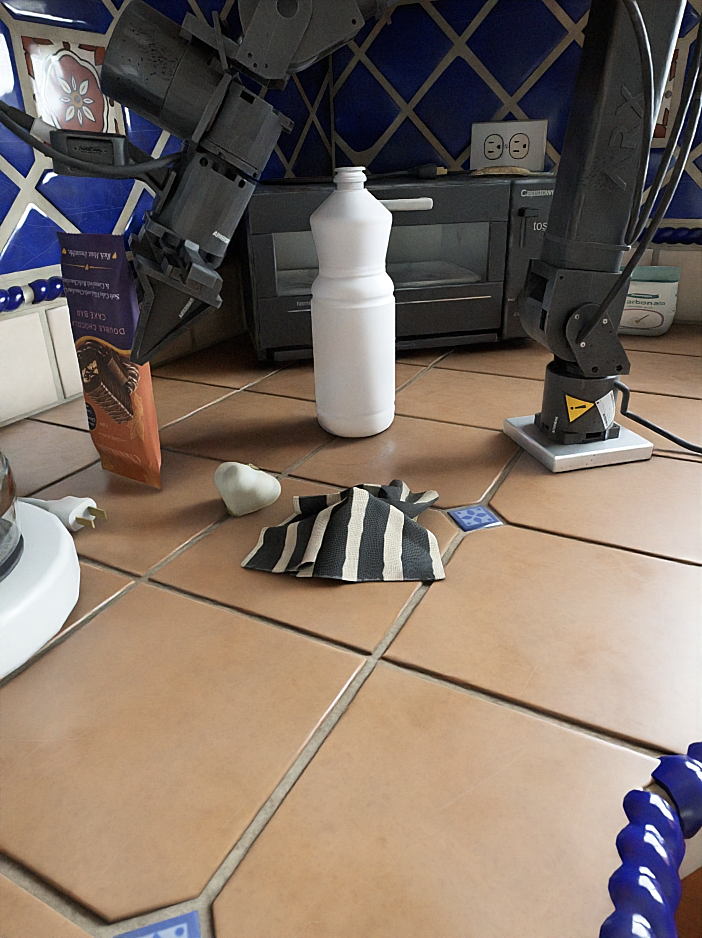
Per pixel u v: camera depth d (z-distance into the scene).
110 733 0.315
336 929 0.233
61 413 0.714
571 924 0.232
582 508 0.496
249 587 0.417
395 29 1.015
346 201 0.546
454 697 0.330
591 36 0.468
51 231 0.692
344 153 1.130
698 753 0.293
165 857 0.258
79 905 0.245
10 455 0.616
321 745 0.306
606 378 0.542
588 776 0.286
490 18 0.950
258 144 0.451
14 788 0.289
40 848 0.263
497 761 0.295
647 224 0.961
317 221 0.552
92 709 0.329
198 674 0.349
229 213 0.466
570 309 0.512
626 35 0.441
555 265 0.514
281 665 0.353
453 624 0.379
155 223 0.451
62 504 0.492
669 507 0.493
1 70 0.615
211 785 0.287
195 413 0.709
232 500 0.487
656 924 0.232
